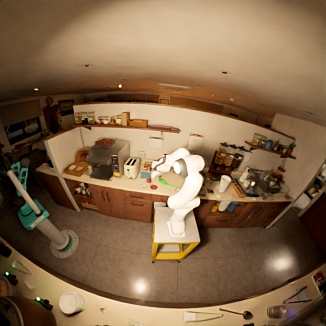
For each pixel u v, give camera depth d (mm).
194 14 209
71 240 1273
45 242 1162
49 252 1069
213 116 1377
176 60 695
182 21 257
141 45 485
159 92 3941
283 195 1384
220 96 2270
